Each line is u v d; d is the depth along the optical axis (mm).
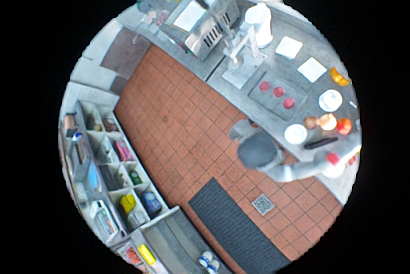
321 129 666
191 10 880
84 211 1657
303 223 1352
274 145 416
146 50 2795
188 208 2037
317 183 1337
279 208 1489
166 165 2289
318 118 676
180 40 813
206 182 1933
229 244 1704
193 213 1991
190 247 1723
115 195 1755
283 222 1451
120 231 1353
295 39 743
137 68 2904
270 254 1459
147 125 2577
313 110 690
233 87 908
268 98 799
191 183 2043
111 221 1421
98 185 1664
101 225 1391
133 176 2323
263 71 825
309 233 1303
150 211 1967
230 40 651
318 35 643
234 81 891
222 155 1854
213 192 1868
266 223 1534
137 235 1340
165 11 1322
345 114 611
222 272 1570
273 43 804
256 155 416
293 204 1426
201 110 2056
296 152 716
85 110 2682
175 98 2306
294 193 1434
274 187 1536
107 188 1638
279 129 765
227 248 1709
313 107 690
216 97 1959
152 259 1220
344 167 551
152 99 2569
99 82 2632
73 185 1809
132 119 2814
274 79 789
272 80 795
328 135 649
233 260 1659
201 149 2008
